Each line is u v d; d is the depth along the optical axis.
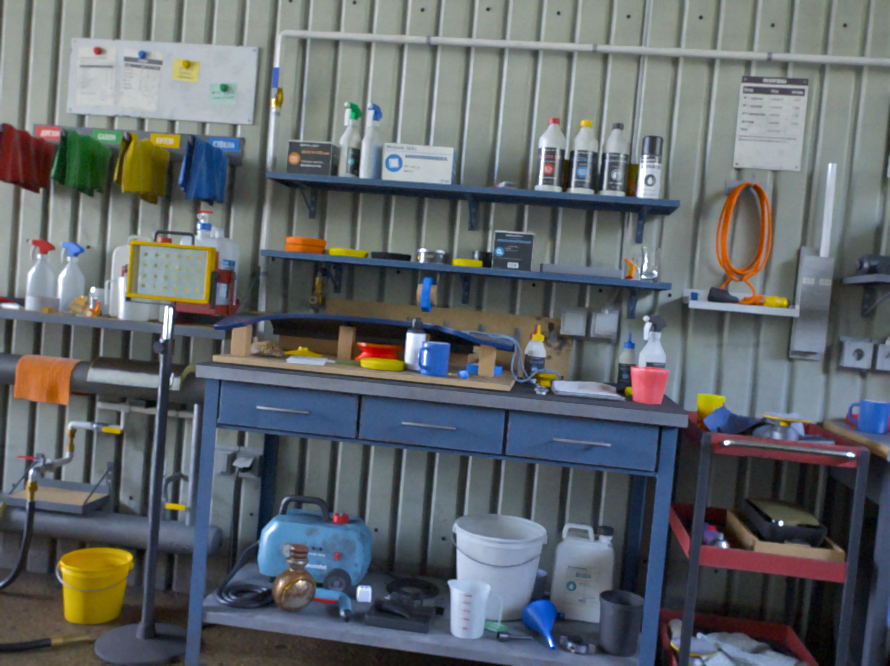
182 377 2.819
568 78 2.796
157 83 2.962
